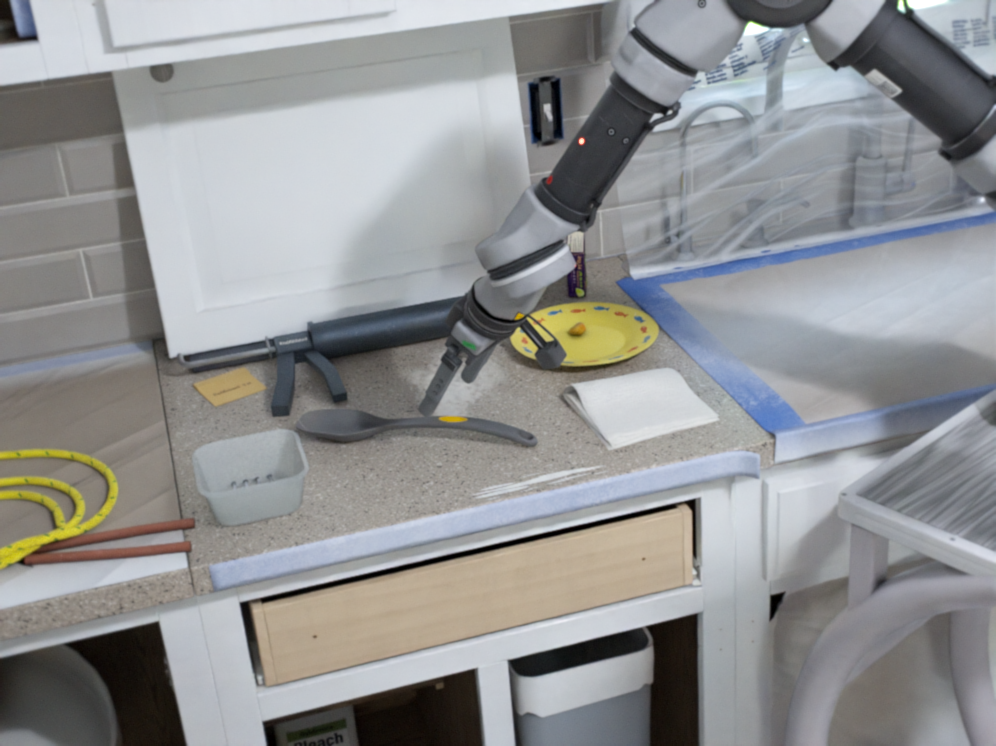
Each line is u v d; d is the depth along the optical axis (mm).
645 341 1849
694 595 1725
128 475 1659
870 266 2056
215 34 1554
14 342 1963
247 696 1596
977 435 1424
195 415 1791
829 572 1773
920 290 1964
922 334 1841
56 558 1493
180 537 1525
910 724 2035
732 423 1665
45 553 1498
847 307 1938
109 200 1918
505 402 1758
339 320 1893
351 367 1885
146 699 2272
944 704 2020
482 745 1832
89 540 1522
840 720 1980
